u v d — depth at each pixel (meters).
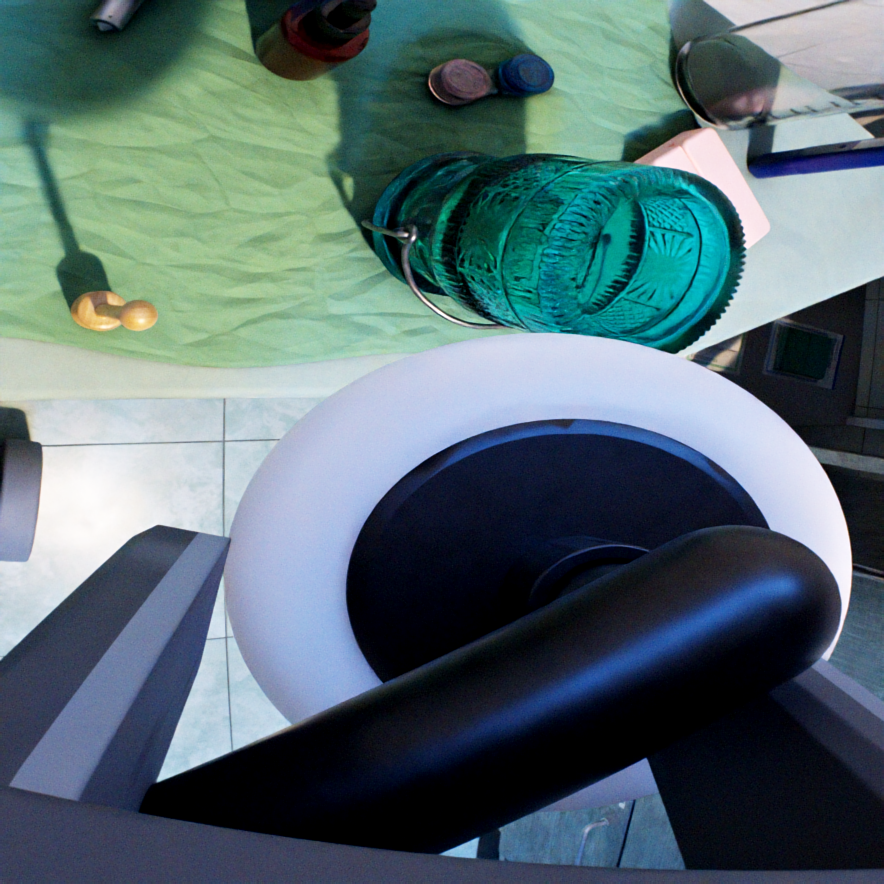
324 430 0.111
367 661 0.102
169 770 1.332
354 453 0.108
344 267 0.408
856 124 0.558
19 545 0.991
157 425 1.228
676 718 0.058
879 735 0.057
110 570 0.064
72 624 0.052
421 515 0.104
